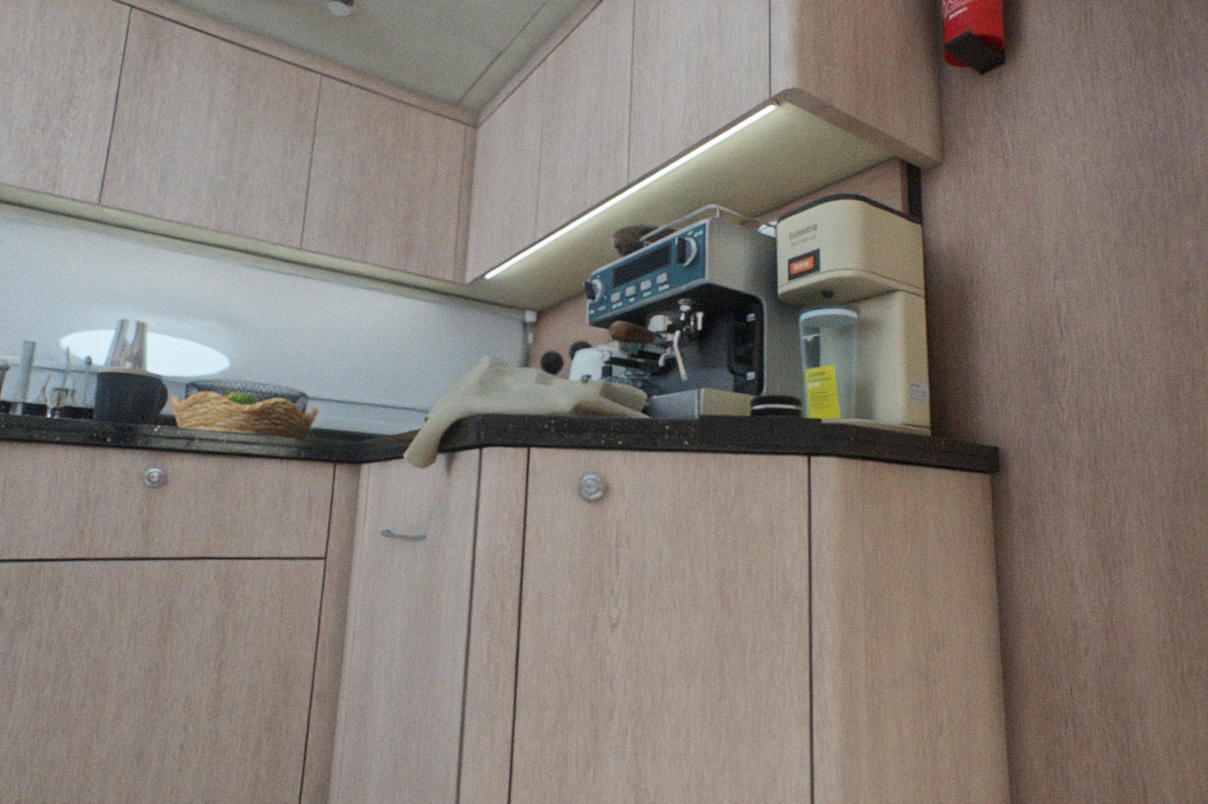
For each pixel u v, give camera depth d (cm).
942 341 118.2
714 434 88.7
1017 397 106.9
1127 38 101.1
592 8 156.2
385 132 190.6
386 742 109.9
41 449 114.4
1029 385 105.7
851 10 112.5
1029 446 104.6
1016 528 104.7
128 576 118.6
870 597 89.3
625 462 90.3
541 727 85.3
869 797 84.7
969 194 117.6
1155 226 95.1
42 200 156.8
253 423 154.8
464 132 203.9
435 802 92.2
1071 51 107.1
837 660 84.8
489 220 189.5
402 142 193.0
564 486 90.2
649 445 89.6
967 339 114.6
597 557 88.4
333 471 138.7
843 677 84.8
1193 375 89.6
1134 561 92.2
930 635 95.2
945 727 94.5
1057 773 96.5
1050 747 97.5
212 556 125.6
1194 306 90.5
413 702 102.9
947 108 123.0
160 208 159.0
